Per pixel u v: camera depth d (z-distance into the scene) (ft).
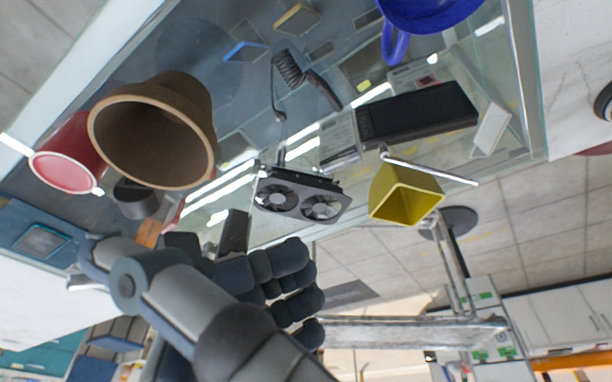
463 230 7.210
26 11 3.892
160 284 0.259
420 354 16.032
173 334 0.242
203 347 0.225
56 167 1.304
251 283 0.368
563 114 1.403
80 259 0.300
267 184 1.629
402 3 0.967
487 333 4.220
